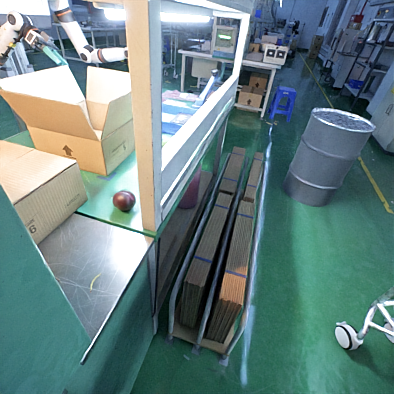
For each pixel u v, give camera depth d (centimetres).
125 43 624.8
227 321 88.6
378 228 188.4
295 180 201.2
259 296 132.0
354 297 137.2
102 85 91.3
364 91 464.6
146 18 31.2
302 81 652.5
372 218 197.9
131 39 33.4
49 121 66.3
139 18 31.5
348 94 559.1
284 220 184.8
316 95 535.2
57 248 52.9
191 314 98.5
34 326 24.3
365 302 135.3
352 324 124.3
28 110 64.4
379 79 462.6
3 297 19.7
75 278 47.7
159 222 60.6
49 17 118.7
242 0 91.9
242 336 114.4
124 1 30.8
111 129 70.9
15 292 20.8
